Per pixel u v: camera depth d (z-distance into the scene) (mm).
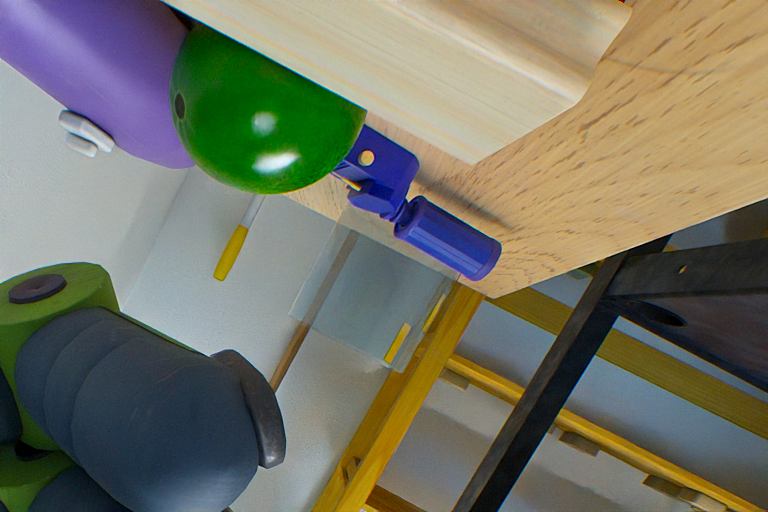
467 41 136
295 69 192
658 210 244
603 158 227
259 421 56
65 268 78
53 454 77
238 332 1609
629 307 883
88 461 59
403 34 145
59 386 62
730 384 1439
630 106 191
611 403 1484
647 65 170
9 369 72
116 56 250
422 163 318
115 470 55
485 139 174
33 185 984
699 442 1461
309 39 170
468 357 1525
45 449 77
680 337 903
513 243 366
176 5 191
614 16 133
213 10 182
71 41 236
